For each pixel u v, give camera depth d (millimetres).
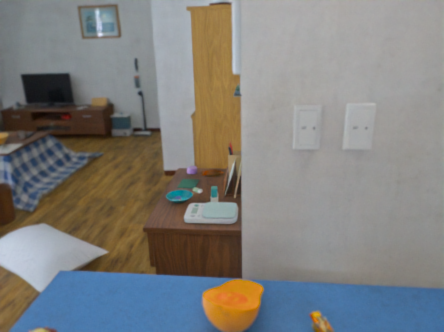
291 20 921
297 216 1097
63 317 947
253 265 1171
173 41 3500
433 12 880
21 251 2364
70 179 3954
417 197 1036
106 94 5589
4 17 5377
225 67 1914
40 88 5465
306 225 1104
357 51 928
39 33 5397
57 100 5497
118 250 2640
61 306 986
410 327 879
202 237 1358
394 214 1061
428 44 904
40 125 5417
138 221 3033
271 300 981
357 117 973
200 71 1935
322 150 1022
